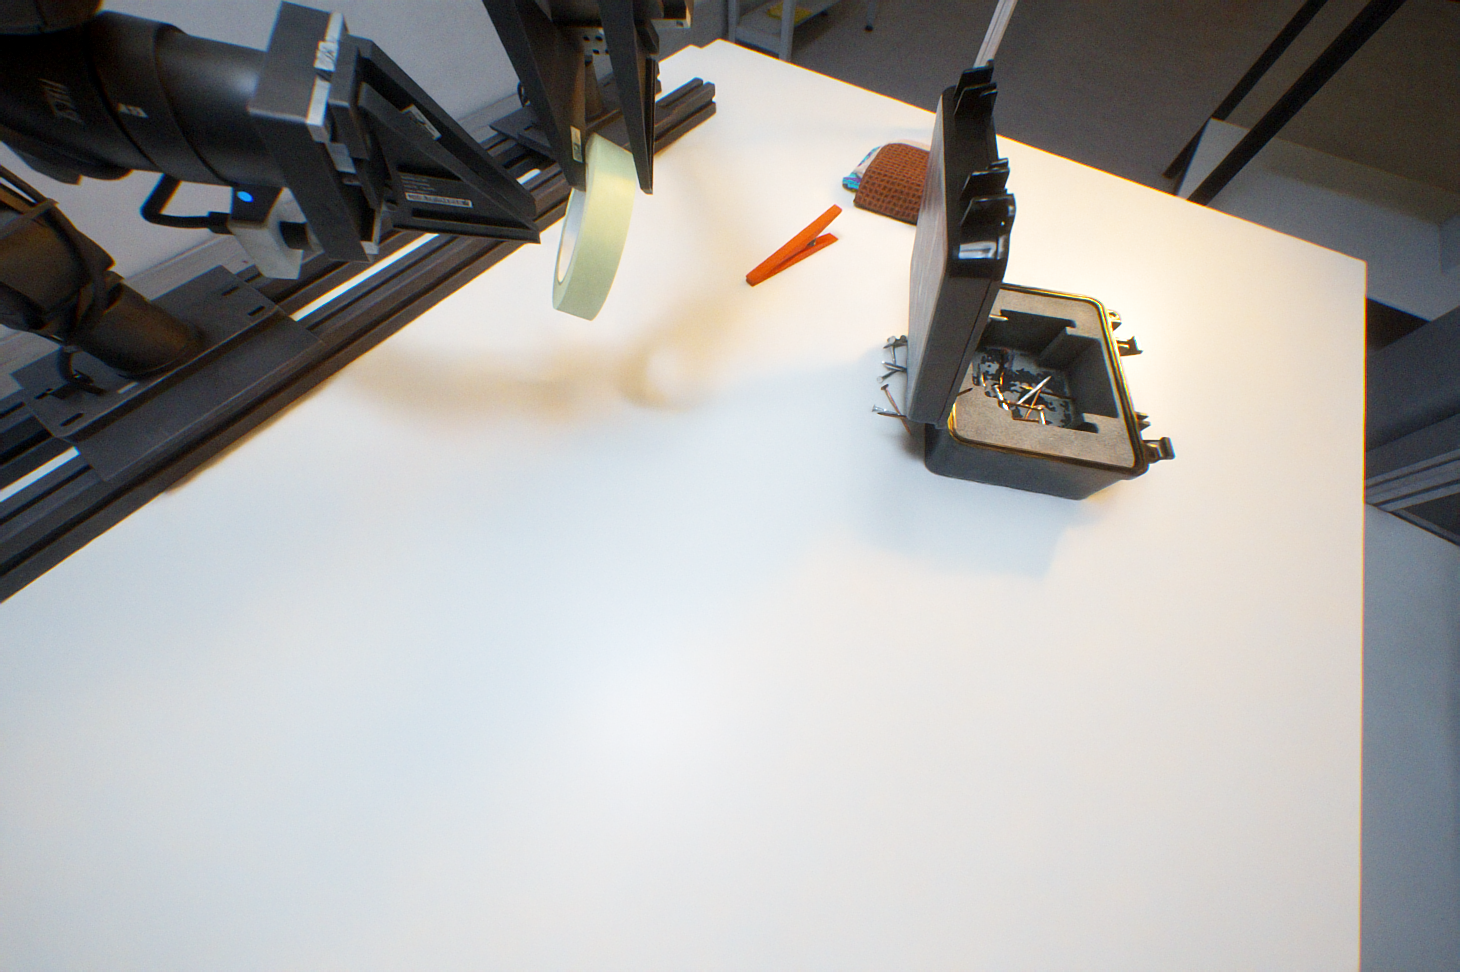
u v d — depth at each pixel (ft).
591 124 1.992
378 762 1.023
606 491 1.357
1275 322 1.785
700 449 1.435
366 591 1.199
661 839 0.973
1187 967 0.901
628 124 0.816
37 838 0.944
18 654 1.105
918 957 0.897
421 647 1.139
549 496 1.344
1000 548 1.307
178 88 0.607
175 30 0.633
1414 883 1.578
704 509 1.338
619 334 1.656
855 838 0.983
